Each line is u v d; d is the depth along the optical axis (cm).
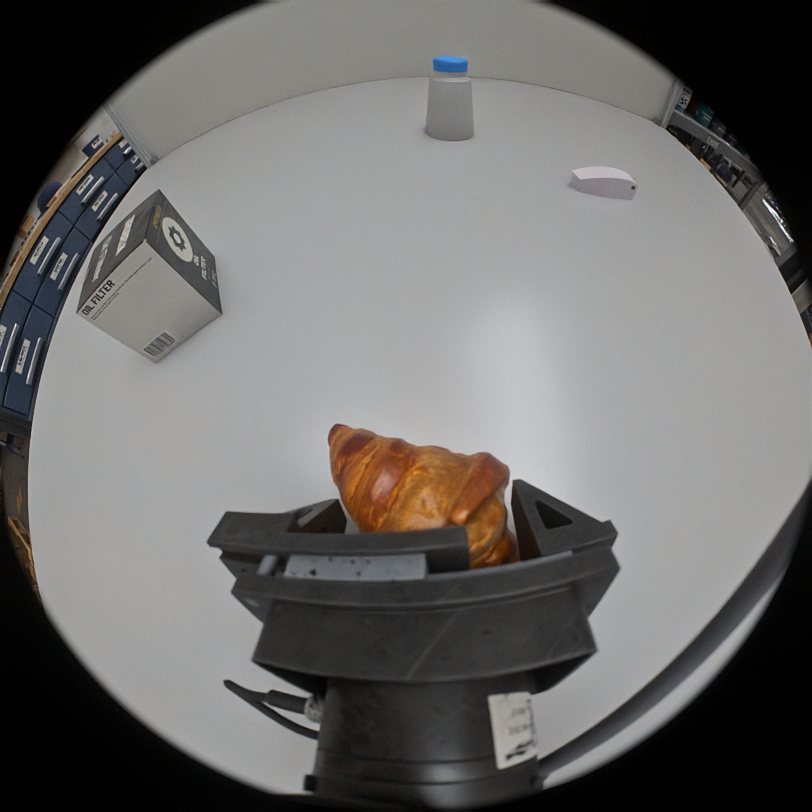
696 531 13.1
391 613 5.8
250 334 20.2
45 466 19.2
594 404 16.7
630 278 19.3
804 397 13.2
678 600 11.7
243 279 22.0
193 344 20.6
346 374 18.6
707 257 19.8
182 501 17.0
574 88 34.1
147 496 17.2
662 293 18.7
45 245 45.5
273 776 8.4
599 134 27.9
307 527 9.8
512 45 27.1
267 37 22.3
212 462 17.6
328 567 7.2
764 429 13.9
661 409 16.1
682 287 18.8
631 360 17.3
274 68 30.6
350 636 5.3
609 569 5.2
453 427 17.1
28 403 48.2
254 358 19.6
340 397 18.2
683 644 10.1
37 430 21.2
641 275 19.3
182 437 18.4
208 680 12.4
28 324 45.9
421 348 18.7
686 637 10.2
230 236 24.2
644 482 14.9
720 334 17.1
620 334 17.9
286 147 29.5
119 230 13.1
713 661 8.0
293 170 26.8
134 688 10.7
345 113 31.8
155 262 13.4
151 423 19.0
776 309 17.1
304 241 22.5
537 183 23.2
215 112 36.7
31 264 40.6
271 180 26.7
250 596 6.1
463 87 19.5
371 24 24.1
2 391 34.0
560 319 18.6
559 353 17.9
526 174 23.7
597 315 18.5
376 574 6.8
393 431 17.4
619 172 19.9
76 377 22.2
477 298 19.5
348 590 6.2
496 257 20.4
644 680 9.8
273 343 19.8
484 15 20.7
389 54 31.9
